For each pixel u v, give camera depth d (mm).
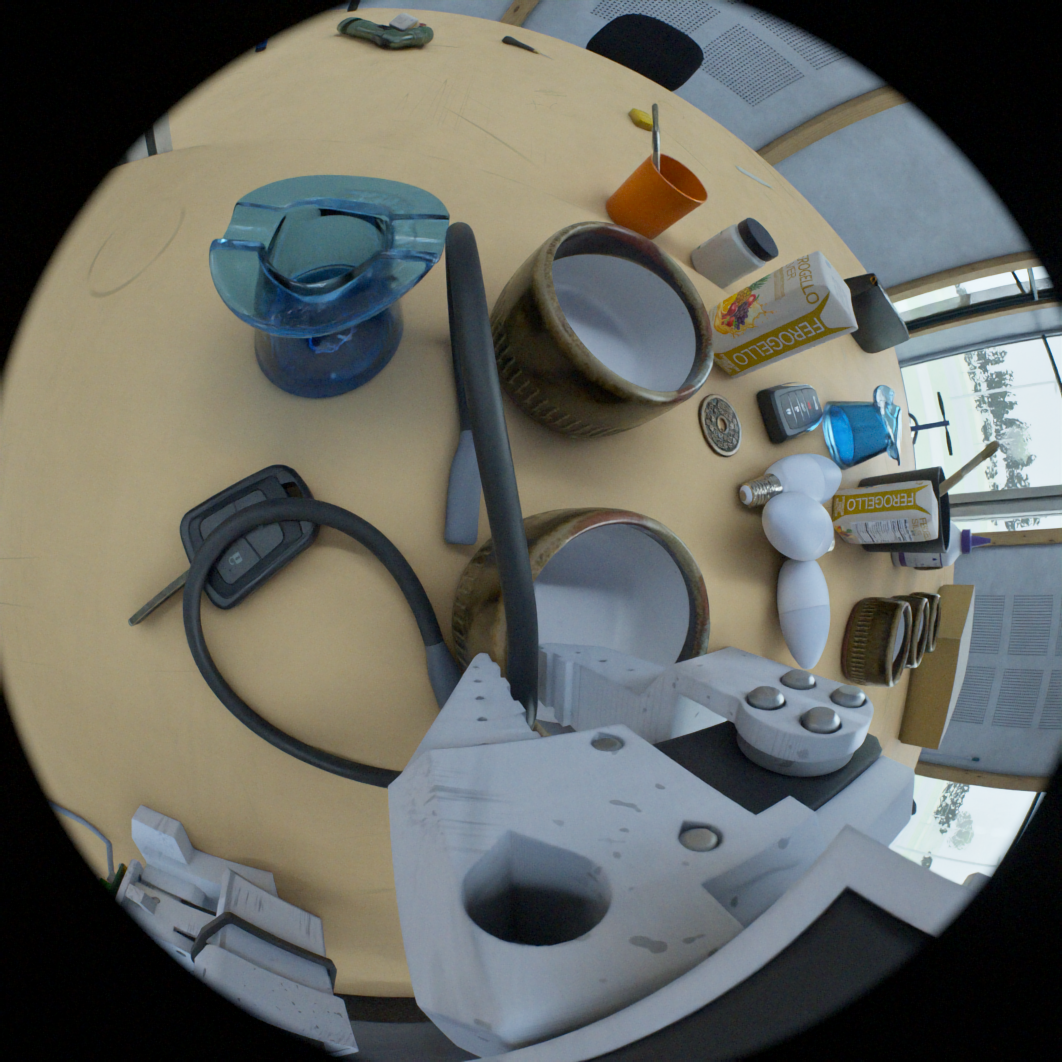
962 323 1843
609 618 187
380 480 154
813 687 53
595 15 662
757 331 191
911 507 224
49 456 74
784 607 237
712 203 494
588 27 770
